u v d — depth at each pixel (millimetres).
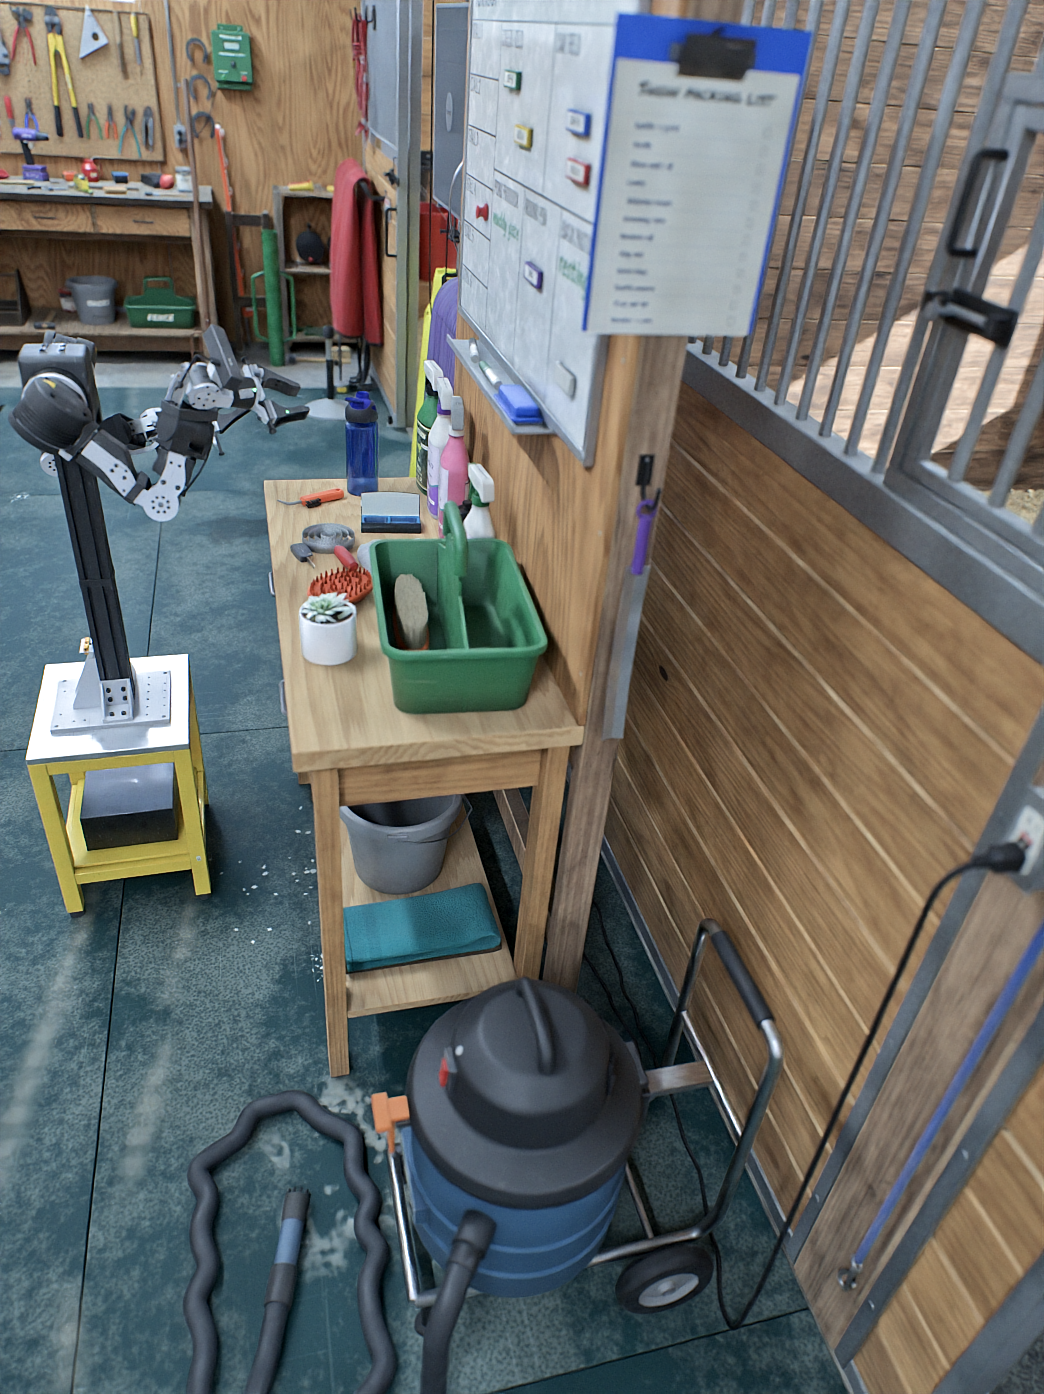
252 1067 1954
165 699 2151
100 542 1903
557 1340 1586
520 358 1645
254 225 5715
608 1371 1555
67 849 2117
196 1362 1489
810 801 1549
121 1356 1519
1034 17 3422
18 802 2539
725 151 1095
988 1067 1179
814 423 1505
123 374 5523
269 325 5742
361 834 1969
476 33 1750
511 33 1543
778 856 1662
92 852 2205
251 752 2787
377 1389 1479
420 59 4240
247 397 1710
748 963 1805
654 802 2193
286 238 5989
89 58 5249
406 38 4109
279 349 5818
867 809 1398
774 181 1127
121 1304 1579
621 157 1071
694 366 1802
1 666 3043
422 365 4104
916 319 1226
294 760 1437
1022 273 1055
